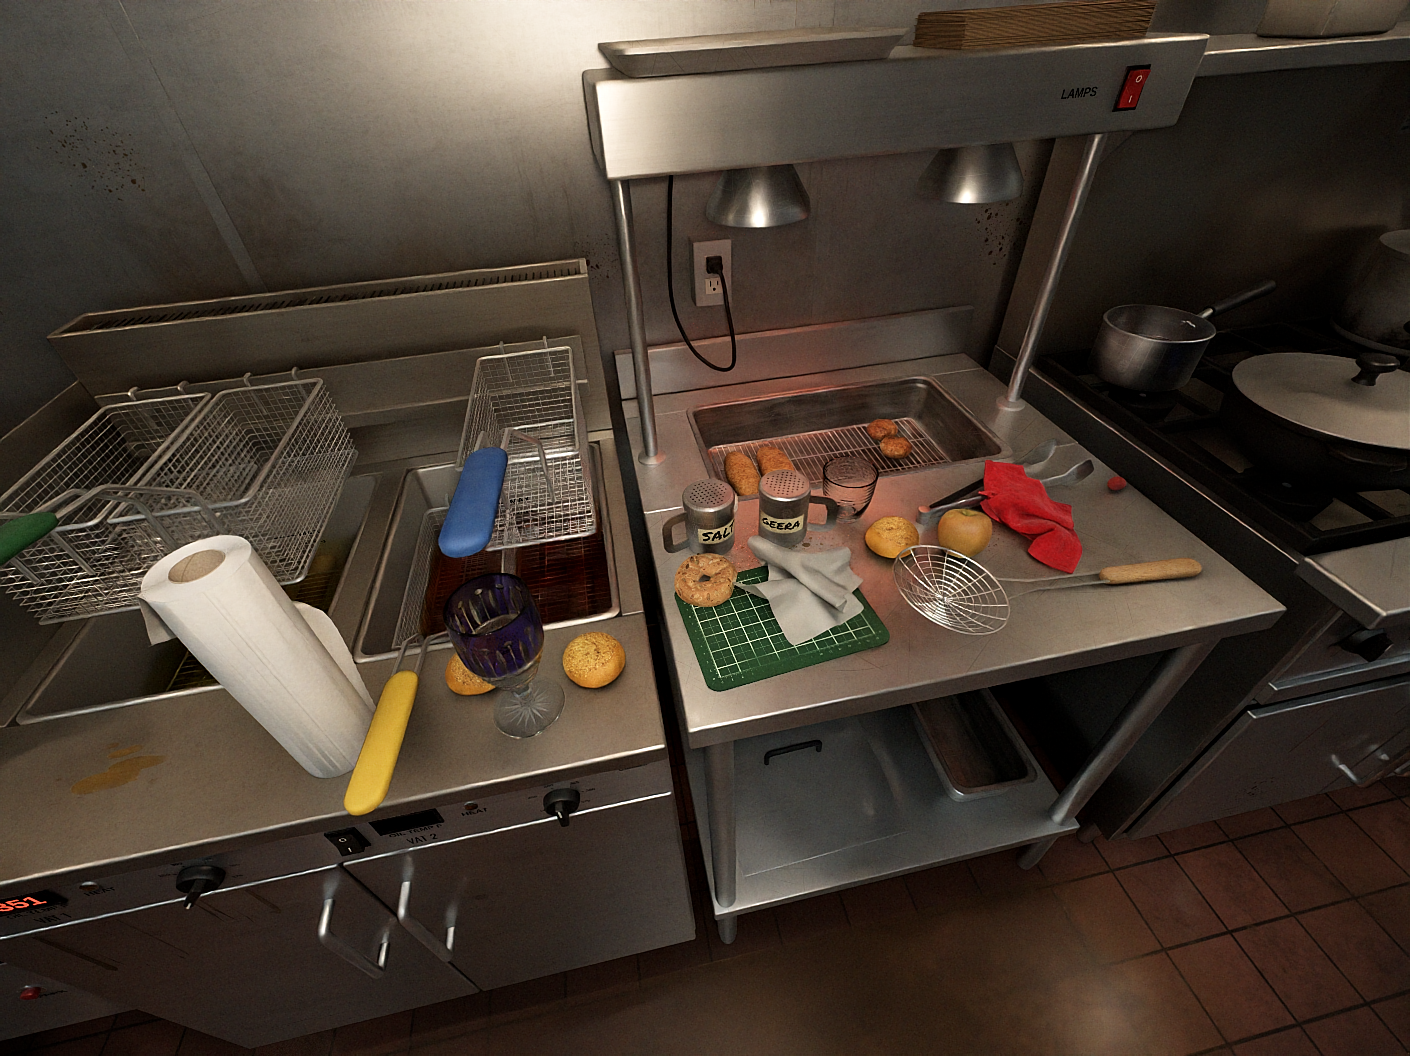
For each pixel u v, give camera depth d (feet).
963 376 4.099
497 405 3.392
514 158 3.166
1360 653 2.725
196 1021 3.001
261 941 2.578
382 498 3.337
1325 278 4.196
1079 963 3.982
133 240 3.074
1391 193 3.868
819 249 3.771
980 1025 3.768
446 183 3.178
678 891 3.144
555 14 2.837
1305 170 3.652
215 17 2.628
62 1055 3.885
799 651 2.410
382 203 3.180
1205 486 3.067
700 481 2.820
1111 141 3.230
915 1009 3.843
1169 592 2.561
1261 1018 3.731
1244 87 3.274
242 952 2.610
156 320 3.186
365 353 3.221
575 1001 3.962
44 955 2.298
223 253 3.184
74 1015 3.140
